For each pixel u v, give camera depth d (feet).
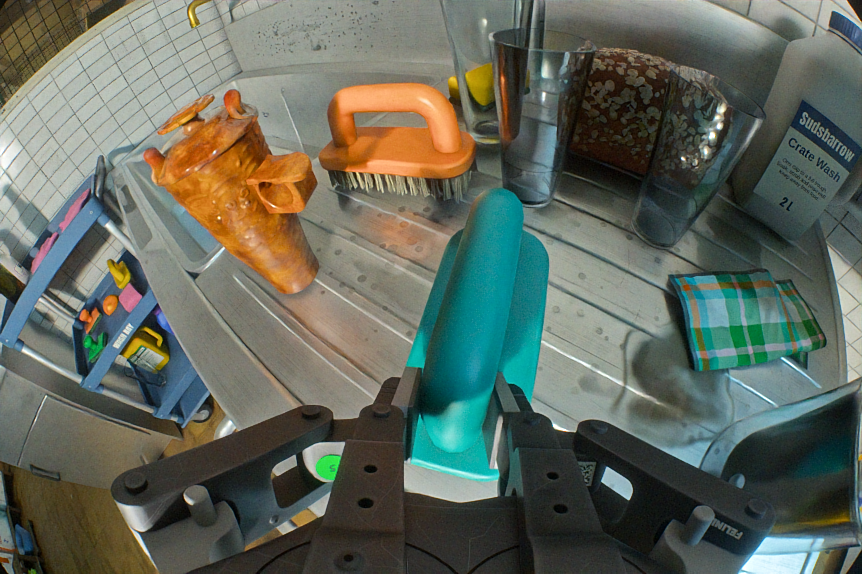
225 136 0.397
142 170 2.250
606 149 0.870
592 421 0.238
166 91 2.232
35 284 1.095
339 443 0.234
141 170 2.240
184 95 2.441
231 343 0.721
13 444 0.897
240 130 0.413
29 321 1.566
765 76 0.572
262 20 1.946
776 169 0.542
